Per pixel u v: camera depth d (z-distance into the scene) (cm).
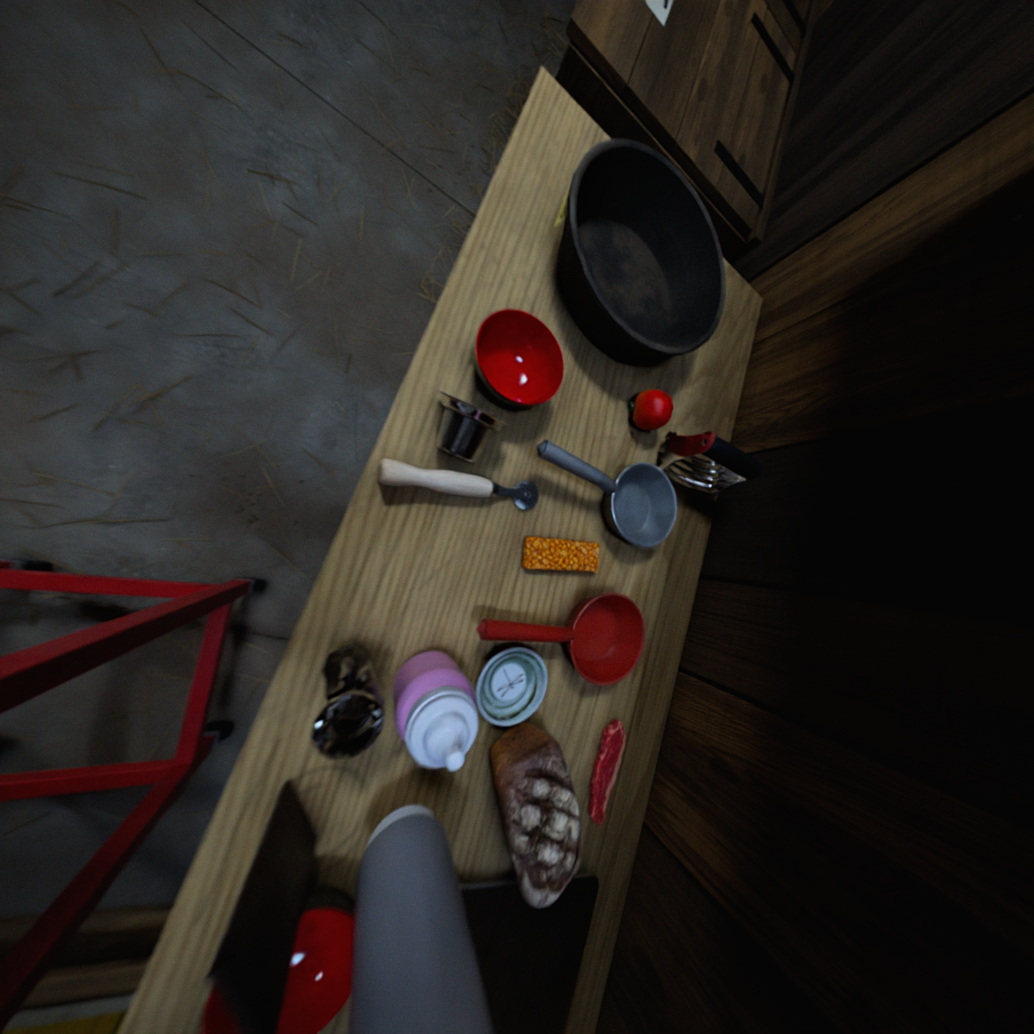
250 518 96.1
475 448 38.2
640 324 55.0
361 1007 20.6
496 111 132.5
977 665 31.5
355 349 108.9
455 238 124.3
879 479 43.1
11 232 78.5
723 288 52.3
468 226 126.6
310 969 32.5
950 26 57.1
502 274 45.3
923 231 49.3
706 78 71.0
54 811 78.8
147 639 48.7
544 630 40.1
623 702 52.1
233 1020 28.4
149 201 88.8
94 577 68.7
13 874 76.0
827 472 48.7
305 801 34.2
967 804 29.5
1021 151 42.8
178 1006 29.8
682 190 49.9
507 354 44.1
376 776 37.1
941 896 29.0
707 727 50.3
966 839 29.0
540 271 47.9
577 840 38.1
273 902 25.1
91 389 83.3
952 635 33.4
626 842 51.6
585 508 50.0
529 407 46.5
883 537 40.8
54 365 80.8
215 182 94.8
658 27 65.1
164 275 89.7
